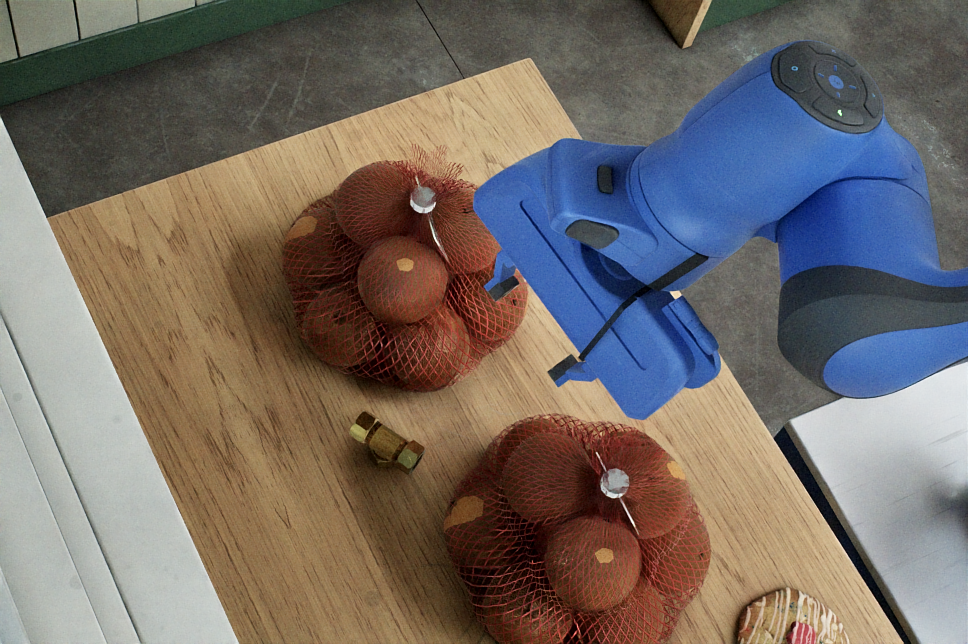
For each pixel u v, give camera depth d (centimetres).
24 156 218.5
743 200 82.9
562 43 246.4
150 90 228.0
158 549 96.4
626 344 95.8
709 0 239.5
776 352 223.7
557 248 96.3
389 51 239.5
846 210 83.6
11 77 217.0
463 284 122.1
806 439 141.0
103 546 95.9
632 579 105.4
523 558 118.3
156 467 99.2
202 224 128.4
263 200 130.6
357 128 136.1
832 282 81.0
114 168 220.1
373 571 115.7
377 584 115.2
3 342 100.4
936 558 137.1
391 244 115.1
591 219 86.5
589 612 106.6
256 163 132.4
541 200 93.9
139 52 226.9
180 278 125.4
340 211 118.6
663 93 244.7
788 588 120.1
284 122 229.2
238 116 228.3
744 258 231.2
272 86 232.2
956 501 140.4
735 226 85.4
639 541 114.0
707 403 128.1
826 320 80.7
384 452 117.2
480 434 123.0
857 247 81.9
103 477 98.2
